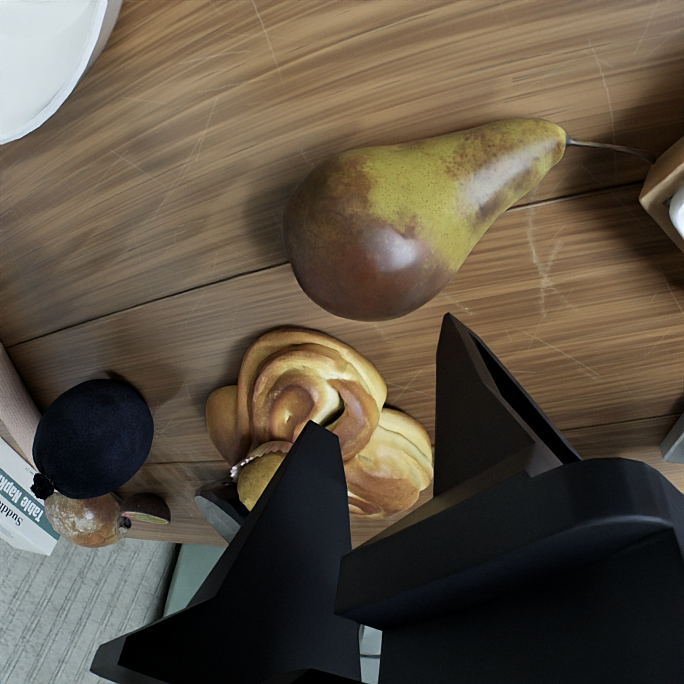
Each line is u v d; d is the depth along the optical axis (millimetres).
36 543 522
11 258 305
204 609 98
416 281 177
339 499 133
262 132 216
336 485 134
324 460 136
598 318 245
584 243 219
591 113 179
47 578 650
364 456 302
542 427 91
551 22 159
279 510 120
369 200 168
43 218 275
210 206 249
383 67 186
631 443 301
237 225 253
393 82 190
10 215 278
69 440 304
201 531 533
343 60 187
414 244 170
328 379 274
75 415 312
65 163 245
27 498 524
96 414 317
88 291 310
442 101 191
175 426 395
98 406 321
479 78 181
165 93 210
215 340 316
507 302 251
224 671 93
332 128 209
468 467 63
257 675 97
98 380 344
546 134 170
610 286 231
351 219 168
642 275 222
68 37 179
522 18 161
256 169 230
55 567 667
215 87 205
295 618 109
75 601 683
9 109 183
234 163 229
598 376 270
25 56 187
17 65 187
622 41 157
